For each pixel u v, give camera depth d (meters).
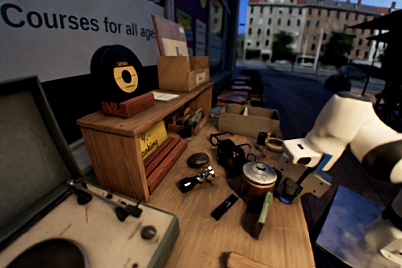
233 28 5.496
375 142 0.257
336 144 0.308
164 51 0.686
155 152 0.629
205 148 0.736
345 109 0.279
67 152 0.380
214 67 4.832
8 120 0.291
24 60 0.629
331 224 0.510
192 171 0.590
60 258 0.221
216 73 4.841
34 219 0.564
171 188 0.511
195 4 2.422
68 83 1.693
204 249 0.342
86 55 0.947
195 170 0.595
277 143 0.782
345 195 0.628
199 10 2.626
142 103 0.453
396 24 2.234
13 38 0.562
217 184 0.532
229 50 5.858
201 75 0.818
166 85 0.709
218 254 0.332
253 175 0.434
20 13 0.560
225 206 0.444
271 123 0.781
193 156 0.626
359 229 0.477
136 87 0.467
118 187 0.467
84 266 0.218
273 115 0.935
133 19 1.268
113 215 0.327
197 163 0.597
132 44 1.323
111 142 0.390
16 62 0.598
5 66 0.559
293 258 0.316
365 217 0.517
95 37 0.979
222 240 0.361
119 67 0.406
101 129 0.376
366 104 0.260
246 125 0.830
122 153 0.393
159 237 0.290
